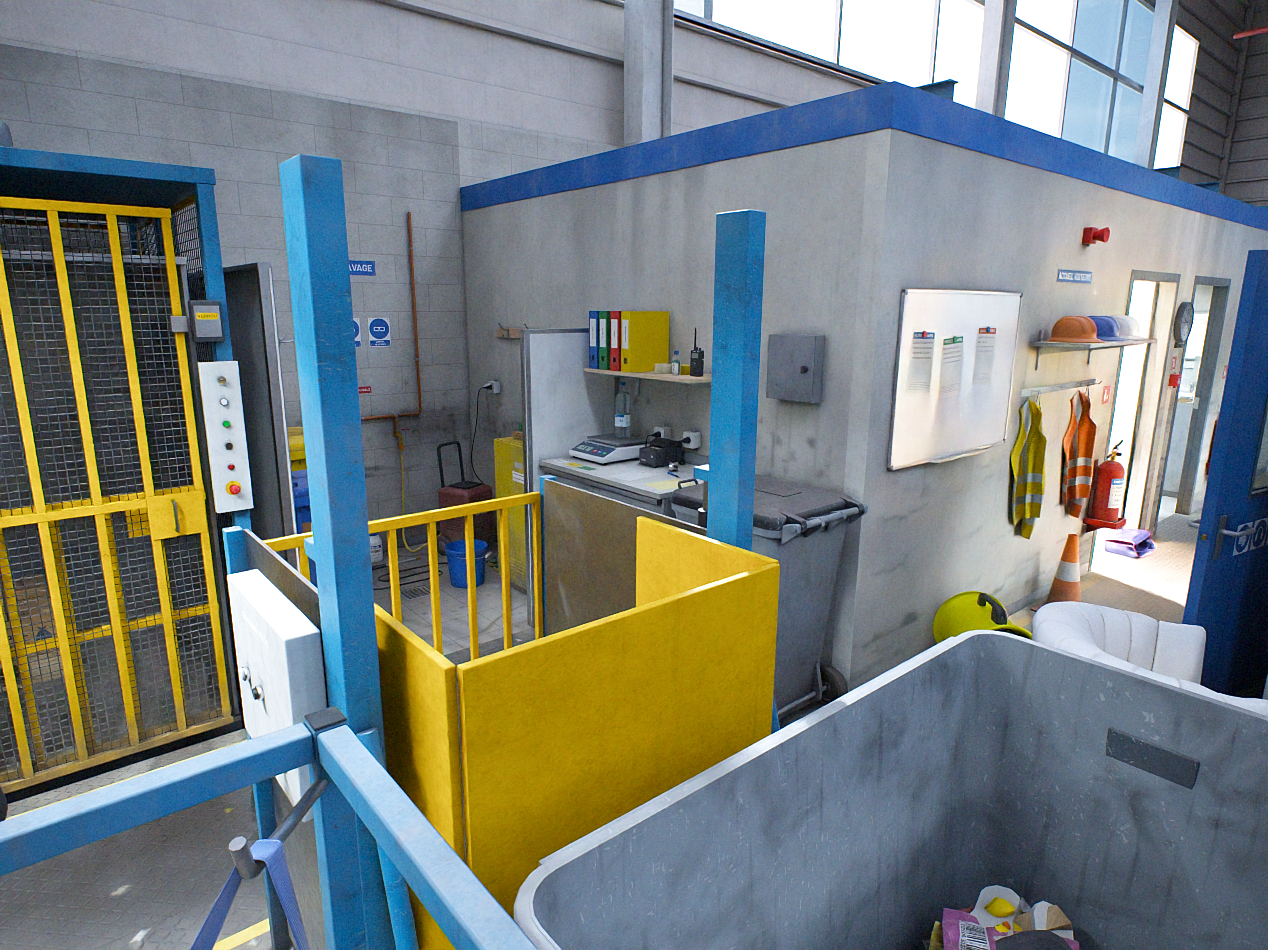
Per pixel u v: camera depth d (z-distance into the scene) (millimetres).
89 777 3102
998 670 1648
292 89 4818
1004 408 4035
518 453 4656
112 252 2773
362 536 1199
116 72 4238
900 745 1482
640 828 1042
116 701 3571
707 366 3934
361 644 1230
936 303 3407
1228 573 2882
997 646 1644
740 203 3617
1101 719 1502
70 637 2973
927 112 3118
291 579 1579
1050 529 4780
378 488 5644
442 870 660
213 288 2985
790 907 1295
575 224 4631
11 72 3961
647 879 1061
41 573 4213
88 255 2806
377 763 814
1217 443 2699
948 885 1685
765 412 3676
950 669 1586
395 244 5411
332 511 1162
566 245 4731
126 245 4404
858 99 3069
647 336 4010
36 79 4028
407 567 5412
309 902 1869
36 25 4073
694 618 1472
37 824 717
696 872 1127
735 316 1702
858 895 1437
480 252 5553
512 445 4699
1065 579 4562
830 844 1356
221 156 4632
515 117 5957
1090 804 1527
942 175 3279
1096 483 5063
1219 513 2744
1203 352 6597
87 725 3064
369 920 1329
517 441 4784
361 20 5121
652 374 3876
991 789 1678
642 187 4127
